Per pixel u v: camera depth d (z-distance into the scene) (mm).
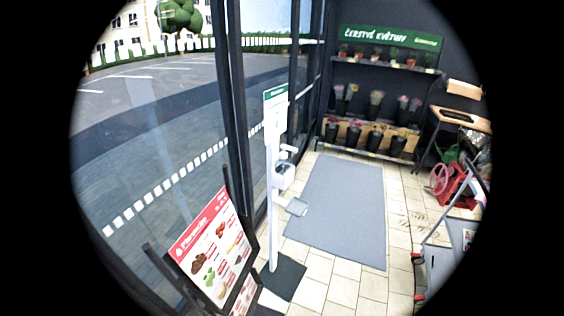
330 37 2464
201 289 396
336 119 2525
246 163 1243
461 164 1686
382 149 2625
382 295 1179
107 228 564
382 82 2478
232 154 1230
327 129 2615
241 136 1140
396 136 2445
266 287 1242
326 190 2116
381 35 2190
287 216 1805
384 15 2080
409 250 1472
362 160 2659
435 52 2017
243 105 1053
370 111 2517
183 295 384
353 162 2597
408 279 1258
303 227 1694
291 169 804
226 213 492
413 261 1341
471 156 1496
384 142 2585
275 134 734
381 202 1956
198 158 951
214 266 441
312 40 2072
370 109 2505
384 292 1196
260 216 1731
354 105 2787
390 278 1281
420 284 1207
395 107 2561
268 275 1316
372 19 2158
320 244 1545
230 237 506
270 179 844
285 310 1123
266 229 1675
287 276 1313
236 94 1005
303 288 1249
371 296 1180
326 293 1216
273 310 1116
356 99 2733
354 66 2526
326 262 1417
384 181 2267
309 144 3018
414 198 2008
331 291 1227
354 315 1080
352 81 2634
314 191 2097
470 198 1832
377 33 2197
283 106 725
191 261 374
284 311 1118
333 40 2468
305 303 1162
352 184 2210
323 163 2565
